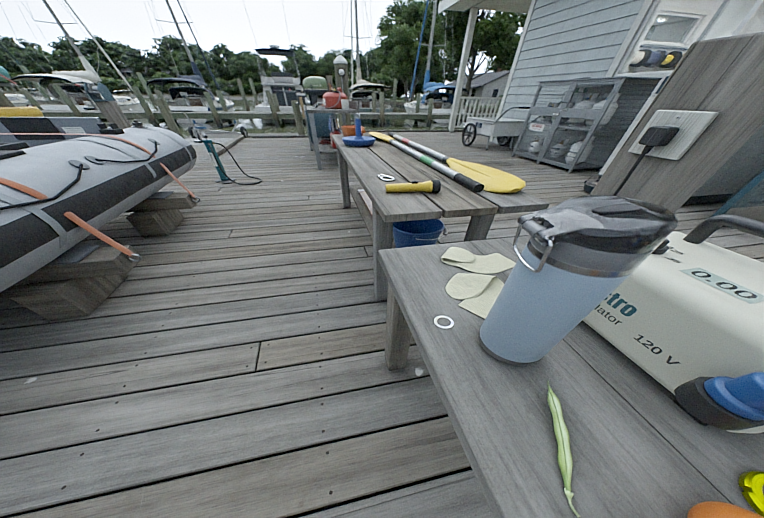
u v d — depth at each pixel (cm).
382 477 64.5
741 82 35.7
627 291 30.2
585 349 34.6
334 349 96.7
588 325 38.3
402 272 49.1
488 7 546.1
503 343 29.7
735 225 29.8
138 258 115.4
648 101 237.4
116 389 82.4
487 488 22.6
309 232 179.2
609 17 315.2
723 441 25.4
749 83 35.0
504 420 26.8
